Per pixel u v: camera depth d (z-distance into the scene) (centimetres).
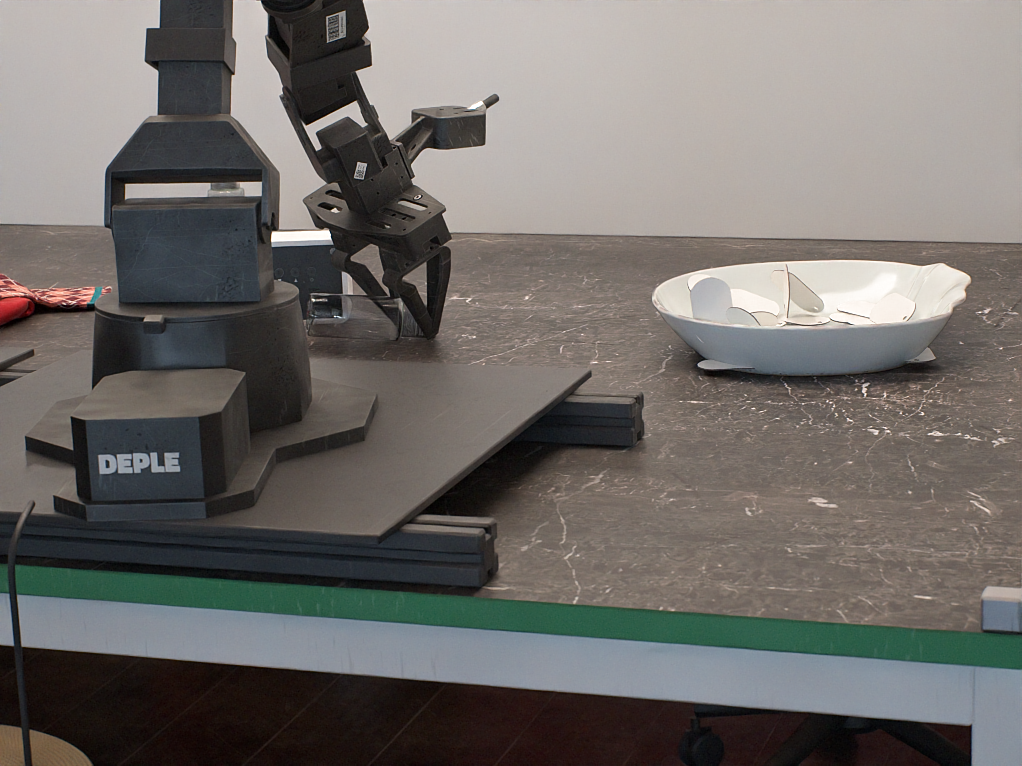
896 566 126.4
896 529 132.8
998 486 140.3
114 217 142.8
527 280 208.3
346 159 175.6
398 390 154.2
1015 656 115.5
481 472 147.8
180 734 307.2
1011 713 117.3
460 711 311.2
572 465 148.5
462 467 135.3
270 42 172.6
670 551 130.5
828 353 167.0
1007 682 117.0
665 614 121.0
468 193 232.3
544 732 302.9
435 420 146.2
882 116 217.5
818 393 164.2
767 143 221.6
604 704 311.6
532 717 308.1
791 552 129.5
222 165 142.2
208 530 126.3
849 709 120.0
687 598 122.6
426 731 304.8
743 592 123.2
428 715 310.3
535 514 138.4
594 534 134.1
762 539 132.0
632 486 143.4
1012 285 197.8
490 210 231.9
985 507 136.2
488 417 146.4
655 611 121.2
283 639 129.6
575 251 221.2
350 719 310.0
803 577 125.2
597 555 130.3
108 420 127.2
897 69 216.1
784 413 159.2
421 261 179.7
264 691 321.2
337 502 129.3
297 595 127.6
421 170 233.3
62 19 242.1
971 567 125.7
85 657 337.3
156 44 143.4
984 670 117.3
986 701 117.6
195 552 130.4
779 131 220.9
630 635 121.9
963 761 265.9
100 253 230.3
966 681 117.7
